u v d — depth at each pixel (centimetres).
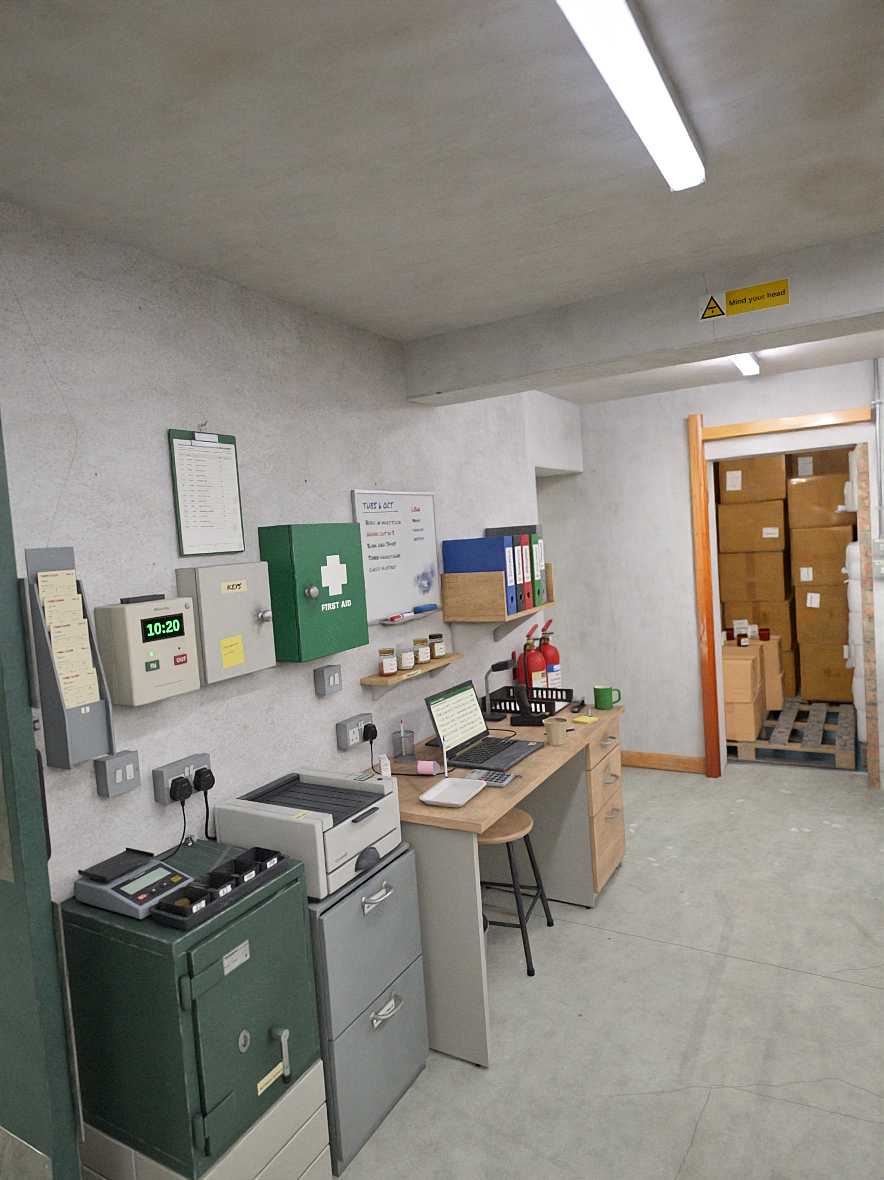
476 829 202.7
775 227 197.7
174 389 191.1
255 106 127.5
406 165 151.2
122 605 165.0
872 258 207.6
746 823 367.0
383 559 268.8
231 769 203.9
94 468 170.6
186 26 107.0
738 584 564.5
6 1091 144.5
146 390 183.6
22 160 139.2
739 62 124.7
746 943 264.0
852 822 359.4
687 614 441.4
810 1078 199.1
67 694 156.8
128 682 165.0
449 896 211.5
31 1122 140.5
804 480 530.5
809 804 385.2
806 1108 189.1
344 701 248.4
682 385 419.6
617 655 465.2
